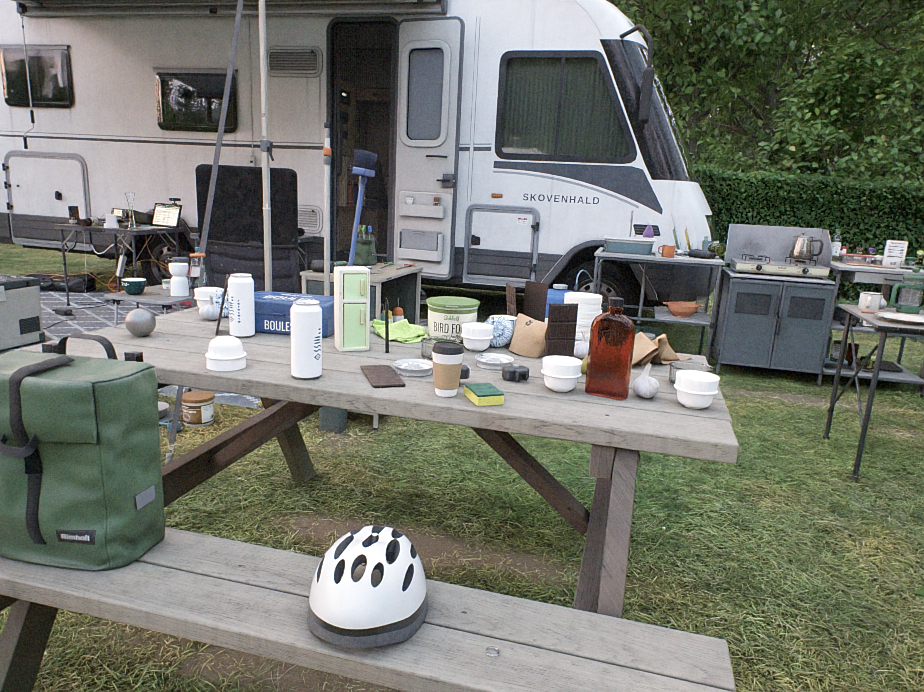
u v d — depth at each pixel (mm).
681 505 2592
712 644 1117
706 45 13721
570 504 1655
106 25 5954
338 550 1125
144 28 5866
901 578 2165
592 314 1787
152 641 1703
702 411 1367
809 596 2025
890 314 2944
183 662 1637
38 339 4492
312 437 3107
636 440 1237
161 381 1489
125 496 1215
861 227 8164
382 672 1031
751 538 2348
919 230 8064
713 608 1953
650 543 2285
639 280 5194
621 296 5355
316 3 5360
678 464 2996
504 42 5113
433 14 5205
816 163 10015
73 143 6305
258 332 1863
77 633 1722
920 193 7907
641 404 1392
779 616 1936
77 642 1689
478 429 1669
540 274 5400
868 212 8121
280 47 5569
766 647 1772
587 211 5218
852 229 8206
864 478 2948
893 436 3494
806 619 1912
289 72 5592
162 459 2764
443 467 2848
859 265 4345
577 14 4939
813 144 10326
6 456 1200
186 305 6076
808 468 3028
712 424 1290
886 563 2251
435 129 5279
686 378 1423
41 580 1198
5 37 6248
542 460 2925
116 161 6226
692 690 1010
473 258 5508
